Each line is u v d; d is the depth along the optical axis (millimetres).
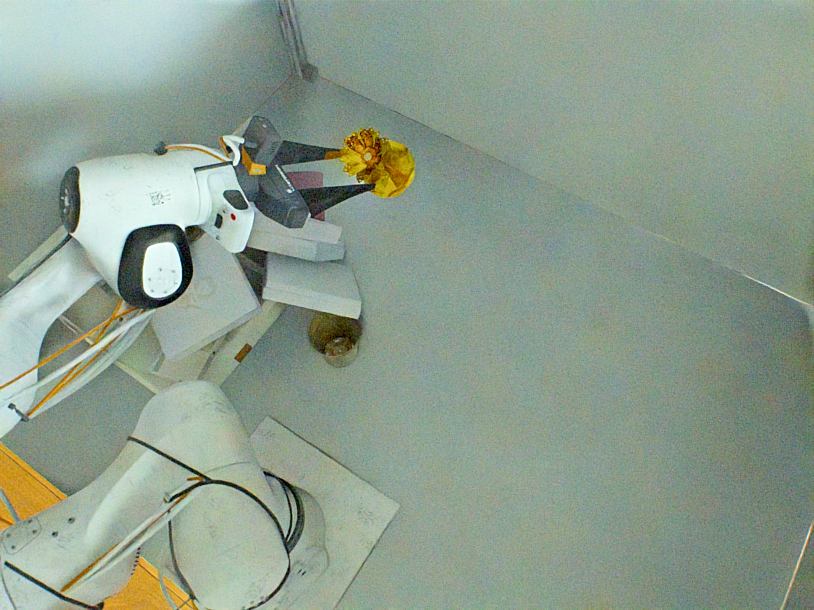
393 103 1377
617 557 962
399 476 1029
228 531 616
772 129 917
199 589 613
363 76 1364
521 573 956
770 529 973
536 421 1063
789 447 1029
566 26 979
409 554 974
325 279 1081
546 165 1253
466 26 1092
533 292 1177
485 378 1102
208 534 615
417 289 1188
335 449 1054
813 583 879
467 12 1067
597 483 1013
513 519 992
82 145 1068
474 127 1287
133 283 710
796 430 1041
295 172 1306
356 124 1383
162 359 1052
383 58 1281
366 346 1138
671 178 1096
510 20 1030
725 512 986
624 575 950
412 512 1003
